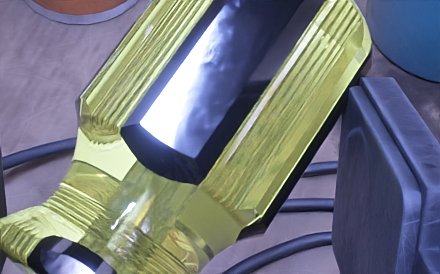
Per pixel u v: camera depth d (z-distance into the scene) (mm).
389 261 103
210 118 113
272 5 118
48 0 399
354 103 123
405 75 406
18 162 345
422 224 96
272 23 117
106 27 410
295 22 118
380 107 116
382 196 107
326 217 358
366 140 116
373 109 119
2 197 132
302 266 344
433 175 97
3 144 367
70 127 374
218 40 116
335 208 138
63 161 364
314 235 346
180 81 114
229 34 117
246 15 117
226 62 115
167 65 117
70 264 109
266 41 117
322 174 370
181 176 114
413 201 97
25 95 383
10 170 359
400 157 105
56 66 394
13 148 366
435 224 96
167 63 118
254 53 116
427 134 108
